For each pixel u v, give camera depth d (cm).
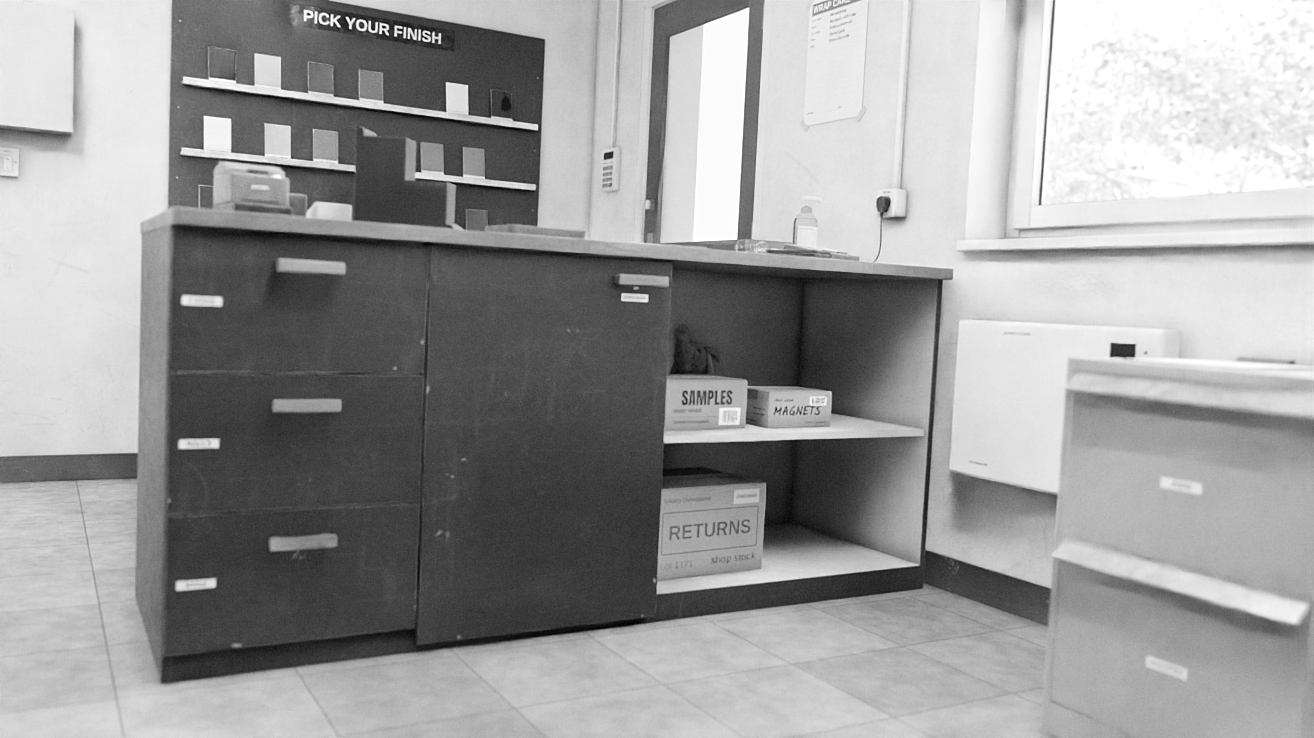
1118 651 192.0
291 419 214.5
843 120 348.8
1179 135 4149.8
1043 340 266.6
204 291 204.5
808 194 364.2
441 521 231.9
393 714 198.6
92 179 404.1
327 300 216.2
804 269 274.5
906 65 322.5
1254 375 171.1
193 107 418.0
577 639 247.4
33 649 223.6
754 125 394.9
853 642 255.2
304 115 439.0
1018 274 285.9
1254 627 170.6
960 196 304.2
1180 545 181.8
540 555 244.4
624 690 216.5
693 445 337.6
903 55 322.3
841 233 349.1
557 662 231.2
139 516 254.9
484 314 233.1
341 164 443.3
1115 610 192.6
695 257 256.6
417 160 463.9
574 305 243.8
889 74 330.1
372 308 220.8
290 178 438.2
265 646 217.3
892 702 217.0
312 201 443.2
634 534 256.4
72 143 399.9
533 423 241.0
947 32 309.2
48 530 327.4
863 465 328.4
